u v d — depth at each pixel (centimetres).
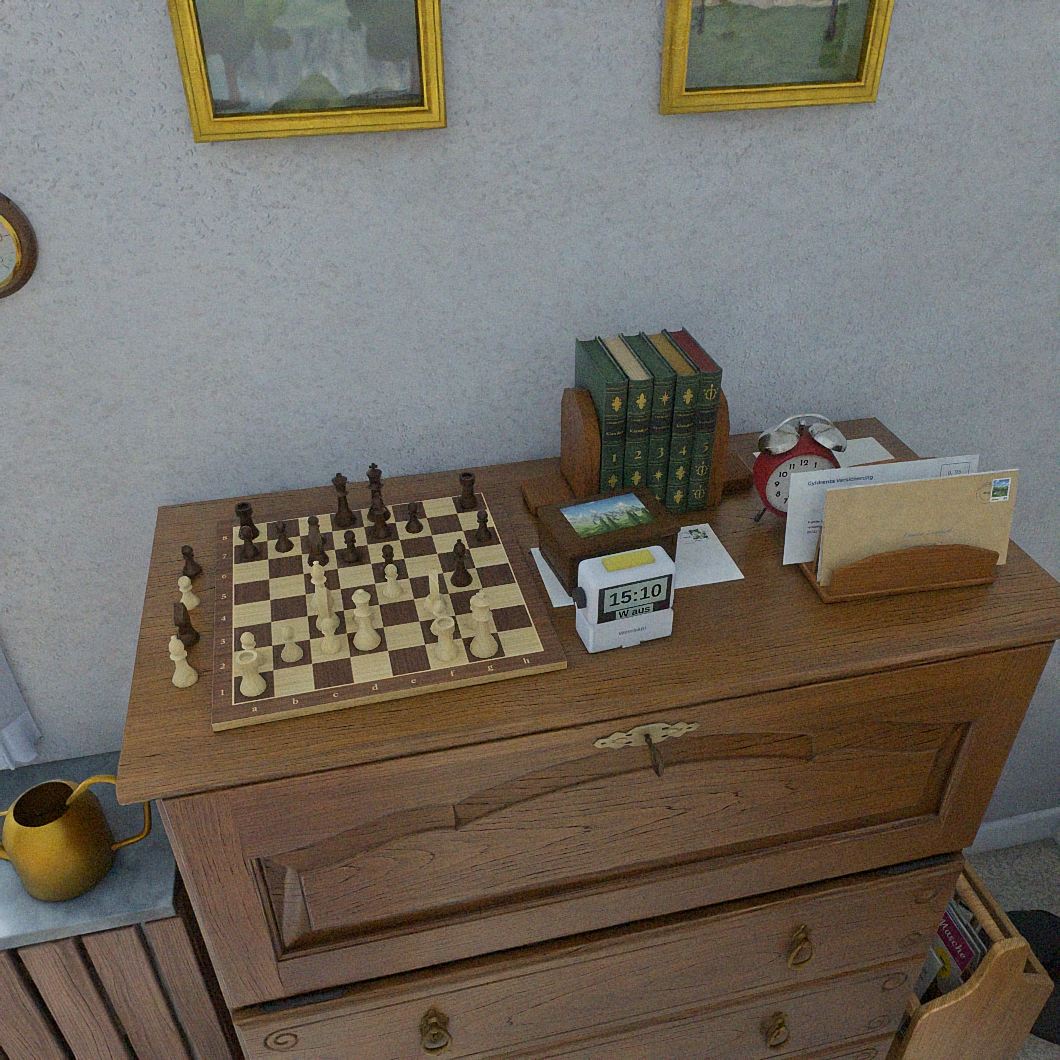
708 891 115.7
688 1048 137.3
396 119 100.3
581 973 119.6
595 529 103.4
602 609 93.9
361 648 96.0
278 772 86.2
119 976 128.6
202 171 101.0
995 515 104.9
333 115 98.6
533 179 109.3
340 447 122.8
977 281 130.6
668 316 123.0
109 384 111.4
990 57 113.5
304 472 123.6
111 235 102.5
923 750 110.2
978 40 112.0
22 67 92.3
